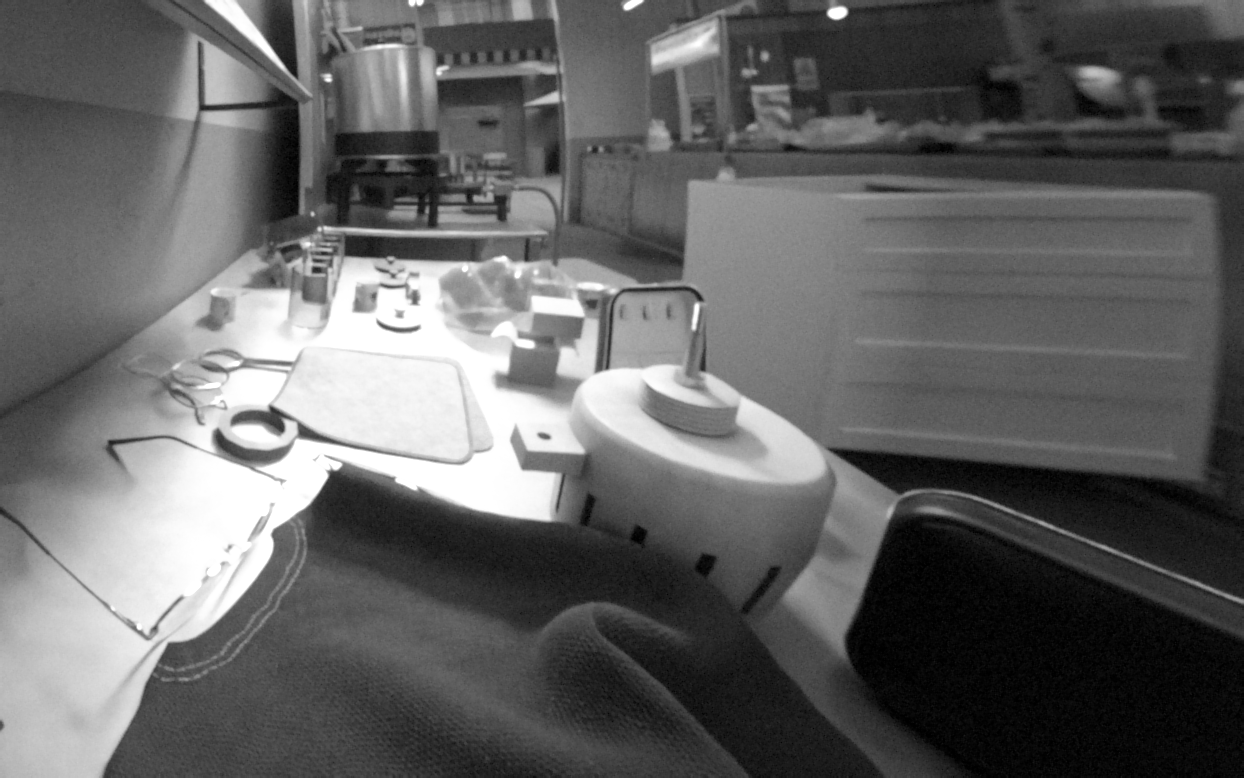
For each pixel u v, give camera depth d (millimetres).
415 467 198
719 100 1448
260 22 1201
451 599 89
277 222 714
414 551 126
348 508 169
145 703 80
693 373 70
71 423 320
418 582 107
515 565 85
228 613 124
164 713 75
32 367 389
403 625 87
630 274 1508
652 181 1785
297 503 198
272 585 136
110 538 189
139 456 272
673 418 68
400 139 863
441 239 1117
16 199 386
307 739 54
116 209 519
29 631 121
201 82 754
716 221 554
